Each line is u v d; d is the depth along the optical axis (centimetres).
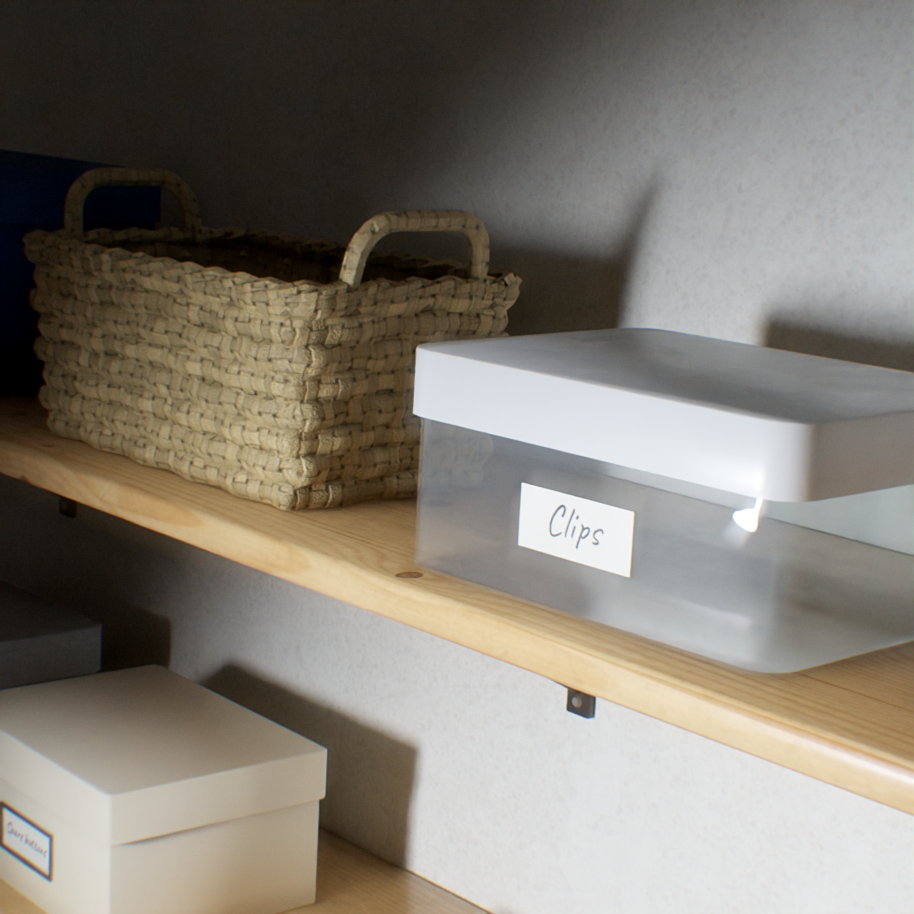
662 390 96.0
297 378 117.3
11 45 190.1
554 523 100.0
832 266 119.9
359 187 152.8
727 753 129.7
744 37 123.3
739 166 124.6
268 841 144.5
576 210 135.6
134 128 175.5
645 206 130.8
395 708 155.2
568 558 99.5
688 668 92.8
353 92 152.3
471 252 122.9
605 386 96.3
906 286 116.0
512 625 99.0
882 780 82.6
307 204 157.9
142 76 173.8
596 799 139.3
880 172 116.6
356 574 107.9
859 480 92.0
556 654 96.6
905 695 90.4
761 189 123.4
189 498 122.1
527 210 139.2
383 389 121.6
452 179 144.7
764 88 122.5
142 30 173.2
